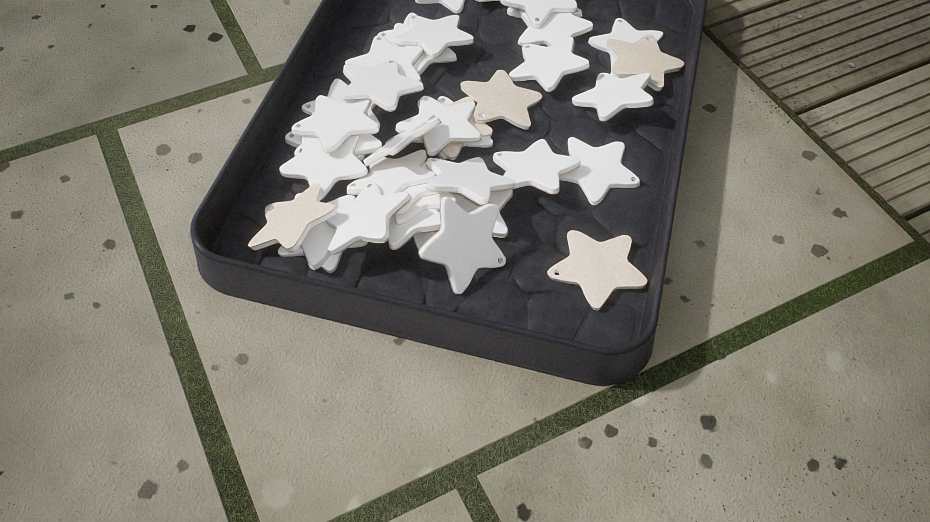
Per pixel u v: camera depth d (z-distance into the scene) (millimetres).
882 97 813
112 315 649
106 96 794
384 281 667
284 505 563
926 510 568
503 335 604
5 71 812
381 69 780
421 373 623
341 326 647
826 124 788
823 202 729
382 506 564
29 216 706
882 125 788
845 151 767
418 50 809
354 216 668
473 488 573
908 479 580
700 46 850
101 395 609
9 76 808
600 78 803
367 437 592
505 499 567
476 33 851
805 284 677
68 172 736
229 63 824
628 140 763
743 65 835
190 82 807
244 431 594
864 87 829
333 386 616
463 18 863
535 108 787
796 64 841
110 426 594
